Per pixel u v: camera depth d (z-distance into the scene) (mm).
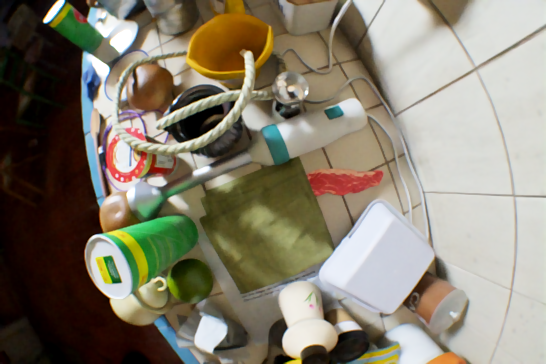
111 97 311
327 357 157
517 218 118
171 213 317
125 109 324
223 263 312
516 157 111
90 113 325
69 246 1180
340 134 280
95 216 1190
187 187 282
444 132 219
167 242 214
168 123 215
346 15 292
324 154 323
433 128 238
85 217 1189
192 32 330
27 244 1172
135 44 330
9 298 1113
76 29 233
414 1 150
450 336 261
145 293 235
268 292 311
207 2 333
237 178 317
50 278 1161
